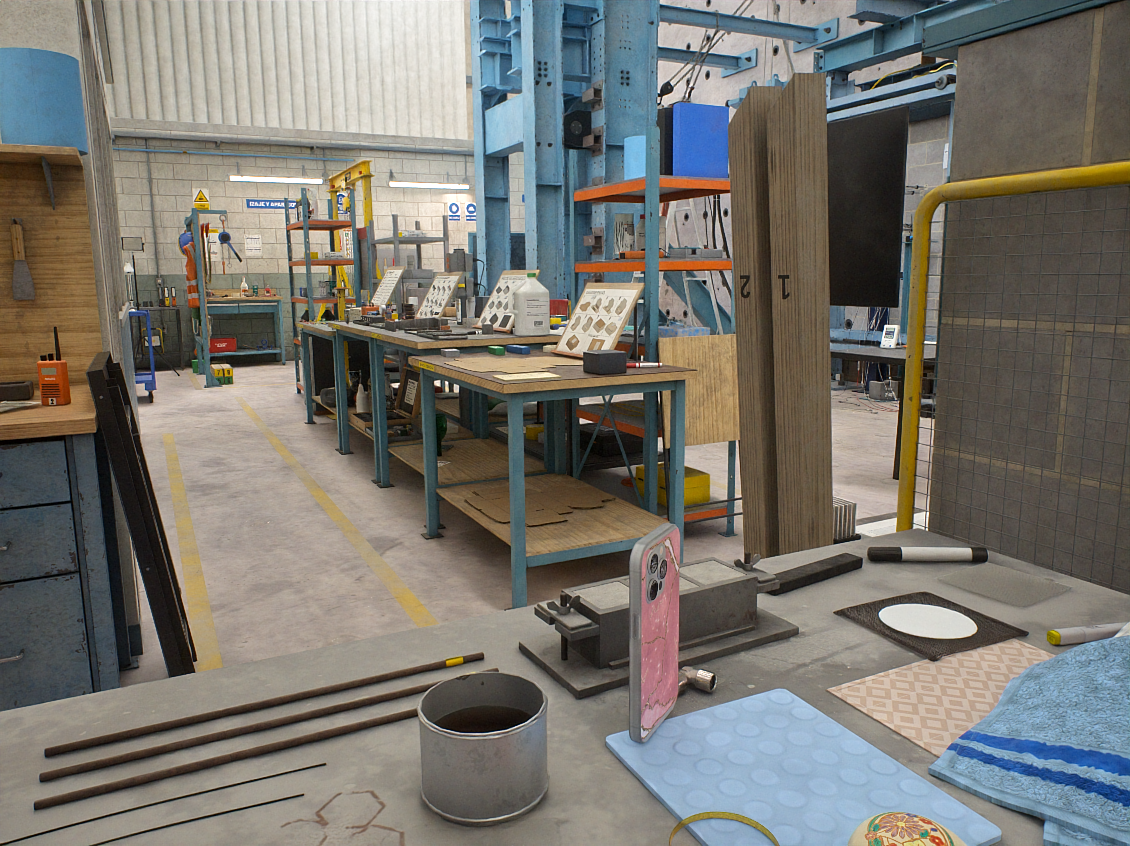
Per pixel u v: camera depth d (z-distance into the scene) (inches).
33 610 72.04
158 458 214.64
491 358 137.13
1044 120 43.92
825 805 21.23
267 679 28.61
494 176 407.67
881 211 55.24
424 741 21.21
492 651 30.53
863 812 20.94
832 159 58.69
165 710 26.63
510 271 171.78
